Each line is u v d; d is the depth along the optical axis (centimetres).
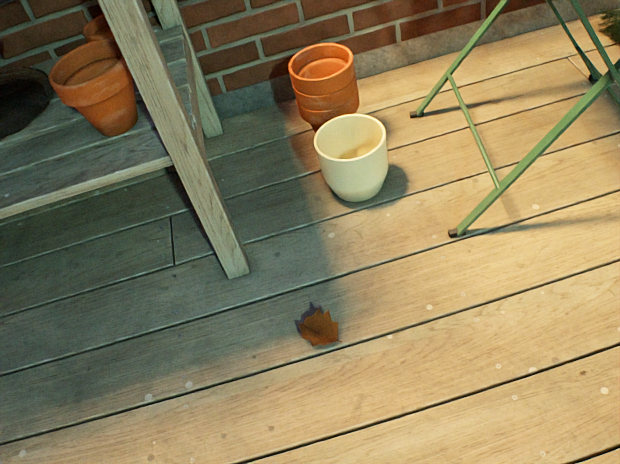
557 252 102.3
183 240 121.5
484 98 133.9
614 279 96.5
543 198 111.0
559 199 110.1
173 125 85.2
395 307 101.2
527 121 126.1
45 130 104.4
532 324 94.1
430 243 109.0
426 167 122.4
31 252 128.0
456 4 139.0
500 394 87.3
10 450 95.9
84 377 103.3
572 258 100.9
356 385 92.9
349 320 101.2
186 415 94.8
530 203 110.8
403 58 146.5
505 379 88.8
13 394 103.5
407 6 136.6
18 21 118.5
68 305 115.4
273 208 122.8
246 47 135.2
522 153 120.0
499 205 111.9
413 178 121.0
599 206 107.2
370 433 87.2
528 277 100.1
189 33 129.6
